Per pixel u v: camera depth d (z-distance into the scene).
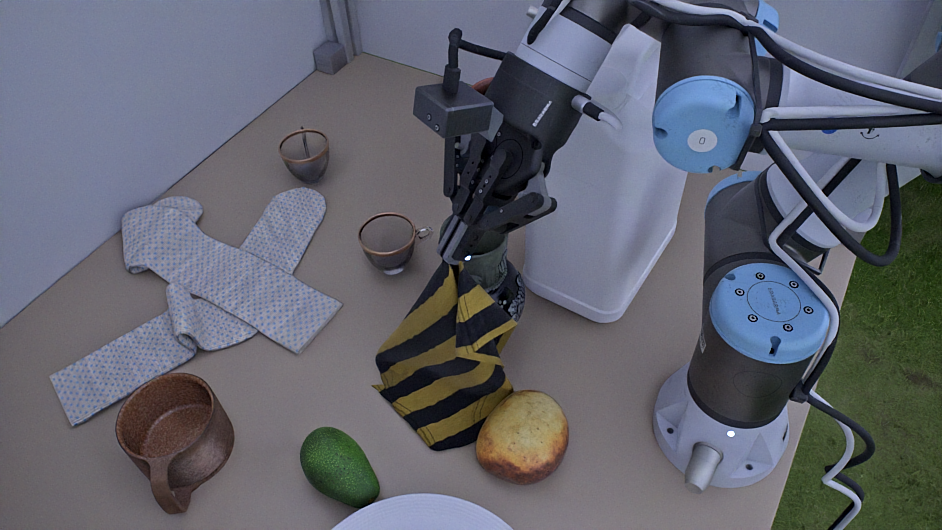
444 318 0.644
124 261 0.885
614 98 0.600
